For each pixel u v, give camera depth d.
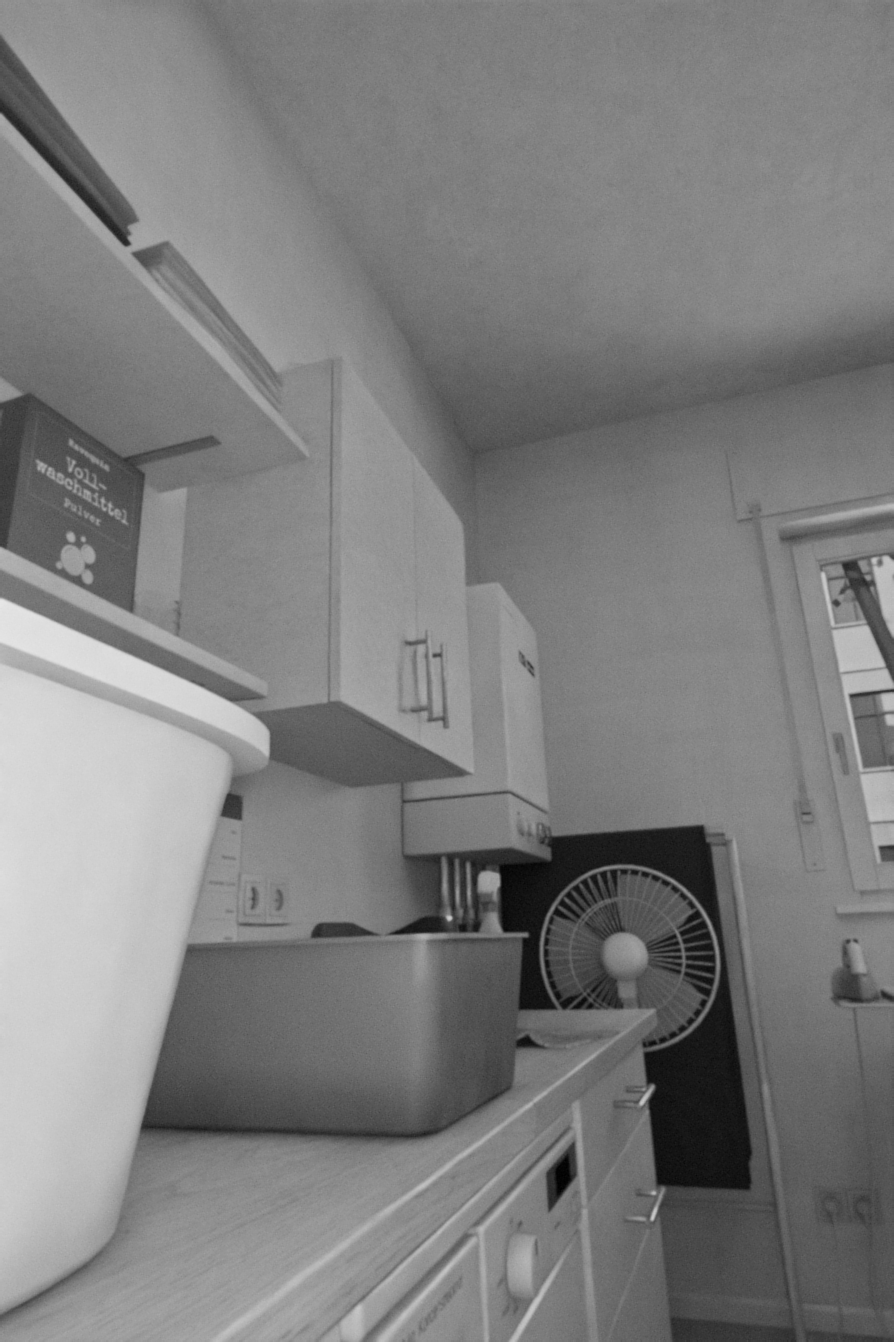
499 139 2.115
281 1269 0.367
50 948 0.343
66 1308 0.334
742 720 2.817
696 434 3.175
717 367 2.998
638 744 2.909
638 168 2.209
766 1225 2.392
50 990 0.344
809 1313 2.292
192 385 1.130
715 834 2.379
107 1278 0.364
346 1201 0.461
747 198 2.312
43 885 0.338
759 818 2.711
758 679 2.838
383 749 1.564
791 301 2.697
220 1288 0.349
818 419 3.033
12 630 0.310
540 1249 0.723
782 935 2.591
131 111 1.471
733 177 2.246
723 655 2.901
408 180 2.219
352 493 1.403
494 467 3.431
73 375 1.102
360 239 2.398
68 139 0.906
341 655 1.274
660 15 1.844
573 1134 0.979
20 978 0.328
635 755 2.901
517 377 3.011
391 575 1.523
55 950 0.346
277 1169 0.534
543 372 2.989
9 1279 0.323
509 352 2.881
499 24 1.850
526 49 1.904
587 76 1.968
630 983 1.882
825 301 2.702
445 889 2.157
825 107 2.064
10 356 1.063
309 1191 0.483
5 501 0.908
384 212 2.313
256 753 0.489
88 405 1.163
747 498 3.023
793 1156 2.418
